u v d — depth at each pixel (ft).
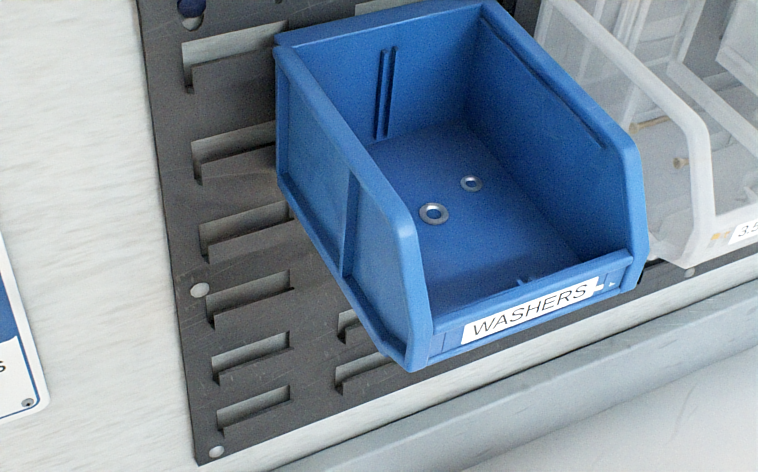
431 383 2.206
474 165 1.479
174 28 1.248
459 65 1.466
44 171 1.326
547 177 1.375
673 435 2.559
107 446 1.807
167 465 1.940
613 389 2.529
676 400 2.638
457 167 1.473
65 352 1.585
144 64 1.281
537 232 1.391
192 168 1.422
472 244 1.366
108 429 1.774
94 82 1.267
